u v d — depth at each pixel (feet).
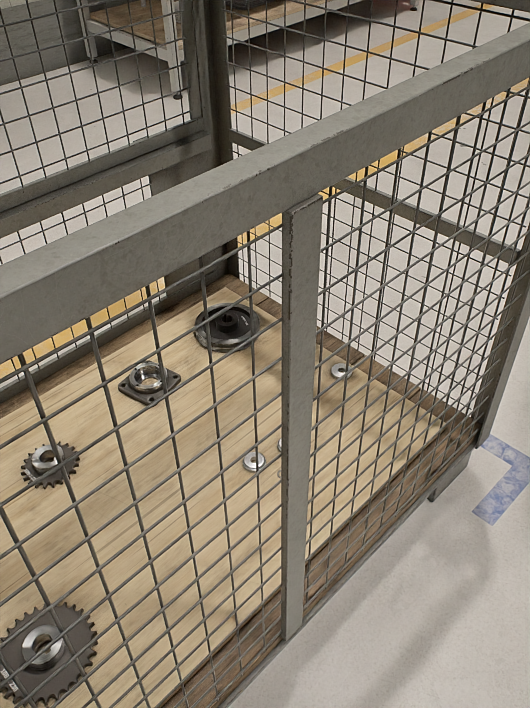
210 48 4.638
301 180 1.692
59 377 4.957
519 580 4.168
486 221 7.355
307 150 1.652
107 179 4.434
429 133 2.103
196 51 4.570
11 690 3.237
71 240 1.347
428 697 3.663
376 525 3.967
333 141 1.711
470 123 9.292
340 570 3.659
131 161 4.581
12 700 3.231
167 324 5.344
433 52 11.488
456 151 8.653
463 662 3.800
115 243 1.346
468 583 4.155
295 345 2.043
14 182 8.179
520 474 4.775
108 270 1.366
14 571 3.736
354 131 1.757
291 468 2.463
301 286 1.905
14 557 3.801
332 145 1.716
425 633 3.924
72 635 3.430
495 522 4.478
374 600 4.079
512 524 4.468
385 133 1.869
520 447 4.959
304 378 2.192
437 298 6.330
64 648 3.371
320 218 1.808
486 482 4.725
